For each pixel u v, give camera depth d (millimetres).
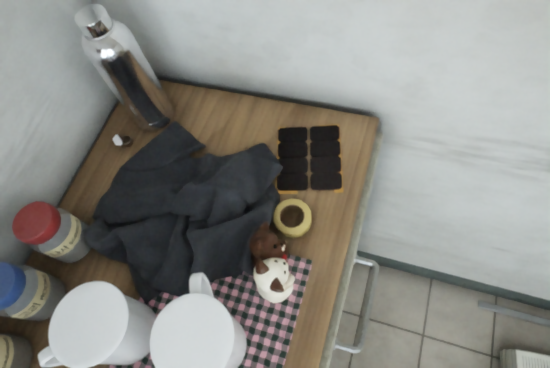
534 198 703
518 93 504
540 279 1027
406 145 681
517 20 417
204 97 680
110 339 408
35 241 496
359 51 524
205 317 406
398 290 1306
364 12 467
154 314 510
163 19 587
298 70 595
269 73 623
